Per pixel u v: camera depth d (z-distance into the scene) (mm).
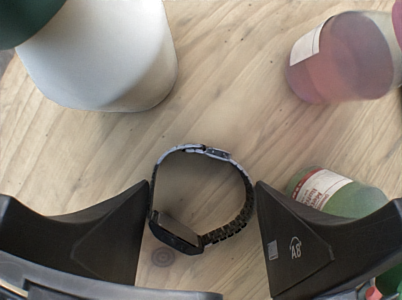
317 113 162
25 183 156
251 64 156
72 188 159
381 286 62
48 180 157
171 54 104
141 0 61
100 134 156
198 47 154
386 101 165
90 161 157
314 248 68
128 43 62
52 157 155
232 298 175
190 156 161
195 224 166
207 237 152
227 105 158
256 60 156
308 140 164
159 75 96
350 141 166
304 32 156
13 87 147
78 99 69
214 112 159
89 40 51
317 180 133
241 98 158
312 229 72
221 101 158
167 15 150
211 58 155
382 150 169
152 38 70
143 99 107
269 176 165
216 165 162
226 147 161
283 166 165
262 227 130
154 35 70
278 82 159
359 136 166
